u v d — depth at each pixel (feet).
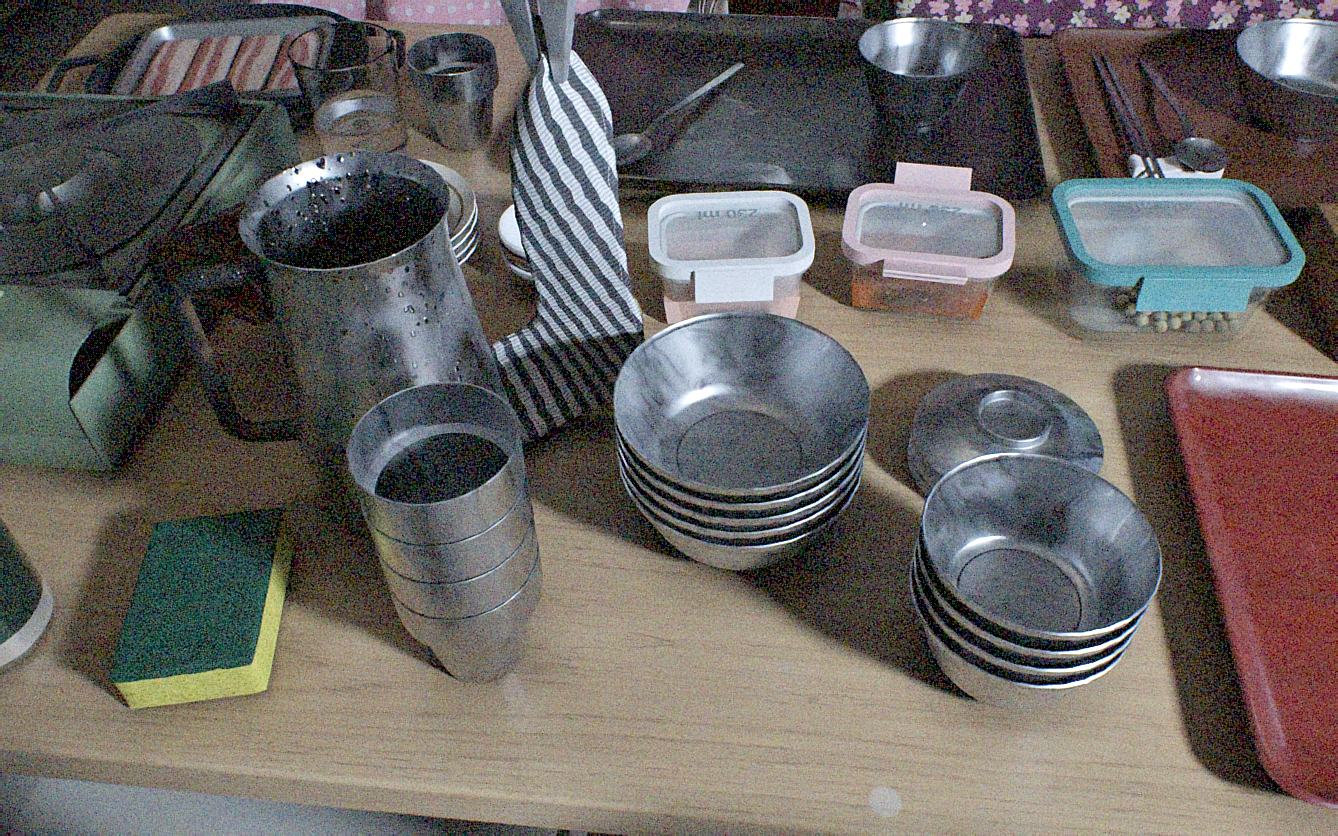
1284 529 2.018
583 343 2.119
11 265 2.336
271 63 3.310
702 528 1.790
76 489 2.194
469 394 1.632
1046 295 2.553
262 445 2.268
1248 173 2.850
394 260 1.675
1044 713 1.789
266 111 2.767
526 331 2.178
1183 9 3.517
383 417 1.612
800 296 2.576
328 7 3.871
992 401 2.126
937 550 1.724
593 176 1.852
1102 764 1.724
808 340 1.993
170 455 2.254
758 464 1.953
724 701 1.816
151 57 3.379
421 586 1.585
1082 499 1.744
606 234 1.914
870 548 2.035
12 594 1.837
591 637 1.911
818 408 1.997
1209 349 2.405
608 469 2.194
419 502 1.712
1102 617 1.691
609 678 1.852
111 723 1.818
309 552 2.064
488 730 1.790
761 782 1.715
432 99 2.923
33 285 2.280
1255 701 1.732
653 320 2.527
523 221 1.948
